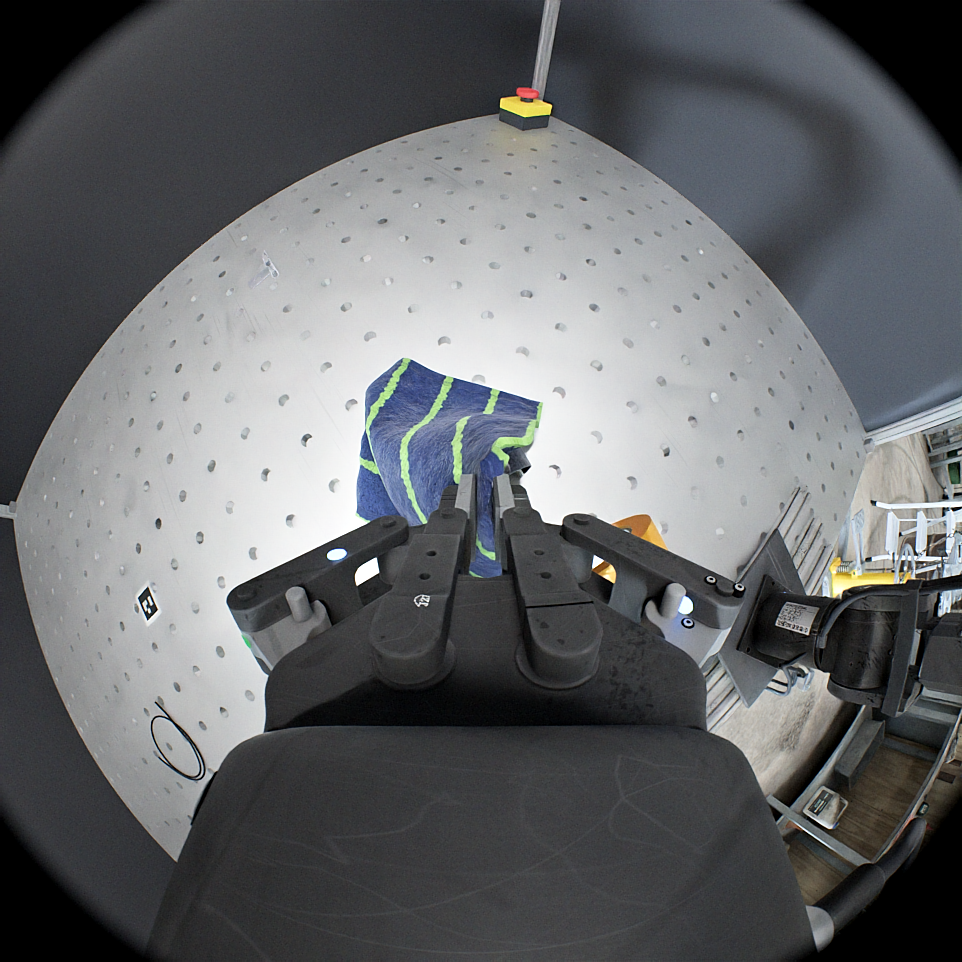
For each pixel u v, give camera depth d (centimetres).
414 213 33.3
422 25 16.7
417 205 34.1
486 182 34.8
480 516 14.1
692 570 7.2
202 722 23.1
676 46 12.8
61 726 15.4
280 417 28.4
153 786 19.1
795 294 32.0
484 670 5.2
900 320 16.3
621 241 33.5
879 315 19.5
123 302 28.4
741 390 30.5
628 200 35.5
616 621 6.1
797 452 29.6
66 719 17.5
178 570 25.5
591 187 35.6
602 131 37.2
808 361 32.3
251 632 6.4
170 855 15.2
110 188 13.3
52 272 13.7
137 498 26.4
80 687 20.6
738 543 27.5
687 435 29.2
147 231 23.4
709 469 28.7
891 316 17.5
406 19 14.8
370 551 9.0
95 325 26.3
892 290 15.2
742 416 29.9
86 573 24.7
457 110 36.5
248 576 25.8
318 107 24.6
